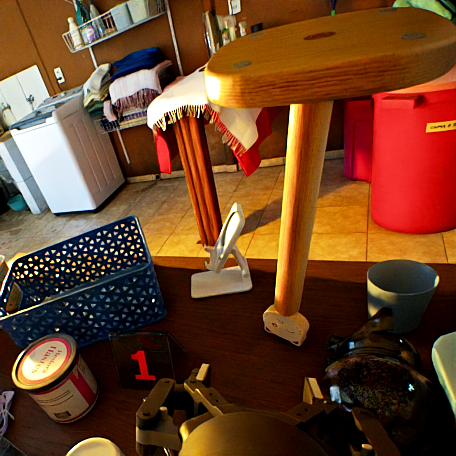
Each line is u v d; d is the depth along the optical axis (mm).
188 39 2392
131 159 3314
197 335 500
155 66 2374
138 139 3127
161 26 2415
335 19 248
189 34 2368
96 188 3086
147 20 2384
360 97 1804
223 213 2366
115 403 452
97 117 3017
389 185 1539
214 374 437
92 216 3131
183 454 145
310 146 259
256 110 1741
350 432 198
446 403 264
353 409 201
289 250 334
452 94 1174
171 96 1562
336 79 176
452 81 1132
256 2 2084
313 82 181
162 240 2345
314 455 129
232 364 440
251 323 484
